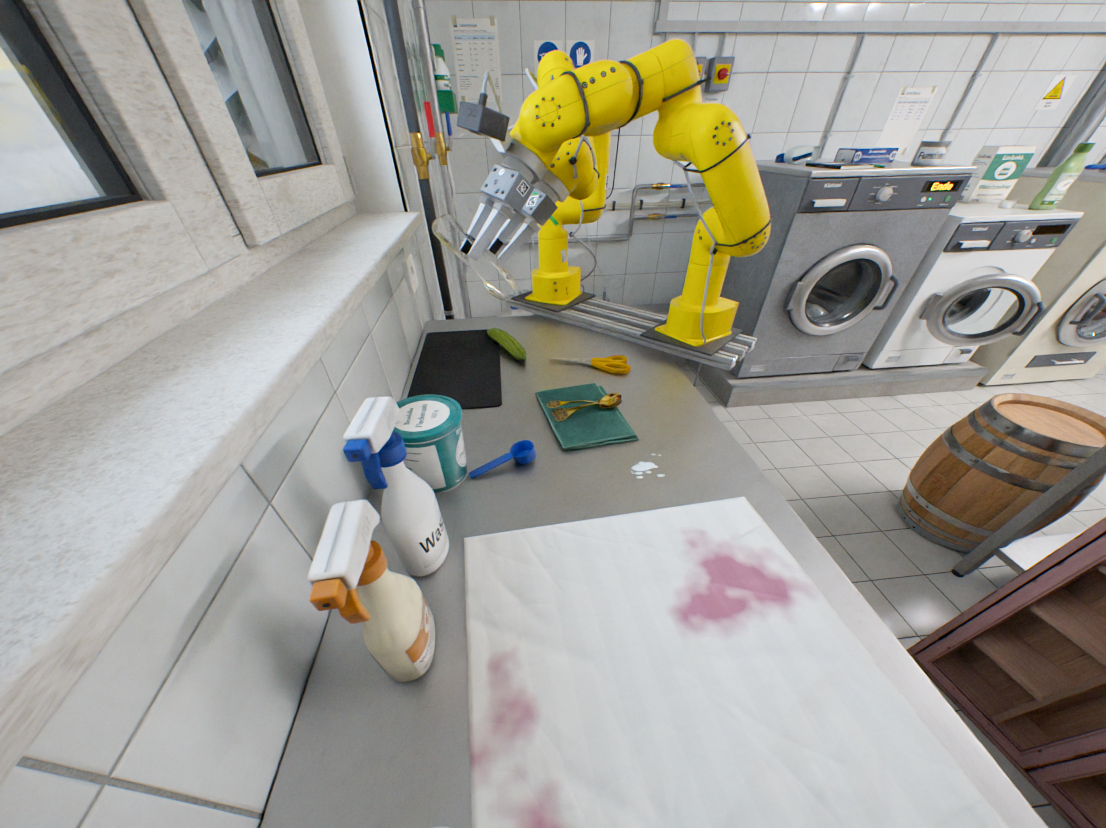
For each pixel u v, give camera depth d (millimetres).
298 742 354
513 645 417
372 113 909
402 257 938
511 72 1893
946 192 1699
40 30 334
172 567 259
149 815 229
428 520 438
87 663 178
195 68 474
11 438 275
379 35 909
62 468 249
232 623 306
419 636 364
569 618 439
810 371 2272
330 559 257
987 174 1984
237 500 323
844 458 1935
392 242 756
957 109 2184
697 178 2270
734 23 1845
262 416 316
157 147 410
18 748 152
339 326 477
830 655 405
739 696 377
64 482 239
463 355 954
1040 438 1189
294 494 405
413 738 355
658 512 558
